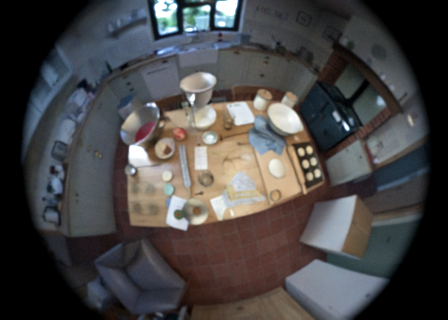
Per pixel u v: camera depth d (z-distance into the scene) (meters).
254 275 0.972
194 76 0.548
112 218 1.013
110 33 0.462
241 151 0.794
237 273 0.988
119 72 1.032
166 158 0.702
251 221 1.292
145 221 0.557
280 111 0.888
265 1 0.704
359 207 0.627
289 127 0.873
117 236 0.952
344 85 1.148
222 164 0.750
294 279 0.783
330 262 0.862
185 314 0.462
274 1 0.671
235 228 1.249
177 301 0.369
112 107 1.279
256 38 1.493
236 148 0.795
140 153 0.729
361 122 1.022
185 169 0.705
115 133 1.412
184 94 0.836
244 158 0.776
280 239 1.197
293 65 1.615
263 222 1.291
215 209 0.640
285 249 1.132
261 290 0.845
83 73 0.595
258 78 1.928
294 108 2.128
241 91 0.962
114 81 1.081
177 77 1.581
